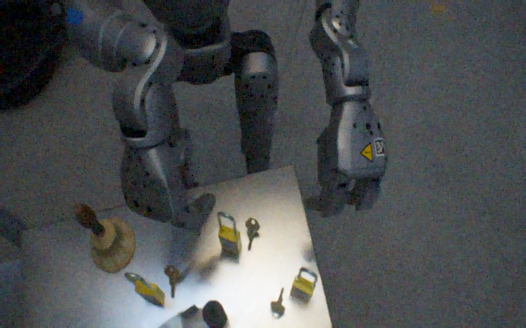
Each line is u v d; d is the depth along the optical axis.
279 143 1.576
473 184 1.525
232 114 1.618
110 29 0.476
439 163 1.555
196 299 0.660
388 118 1.623
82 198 1.485
